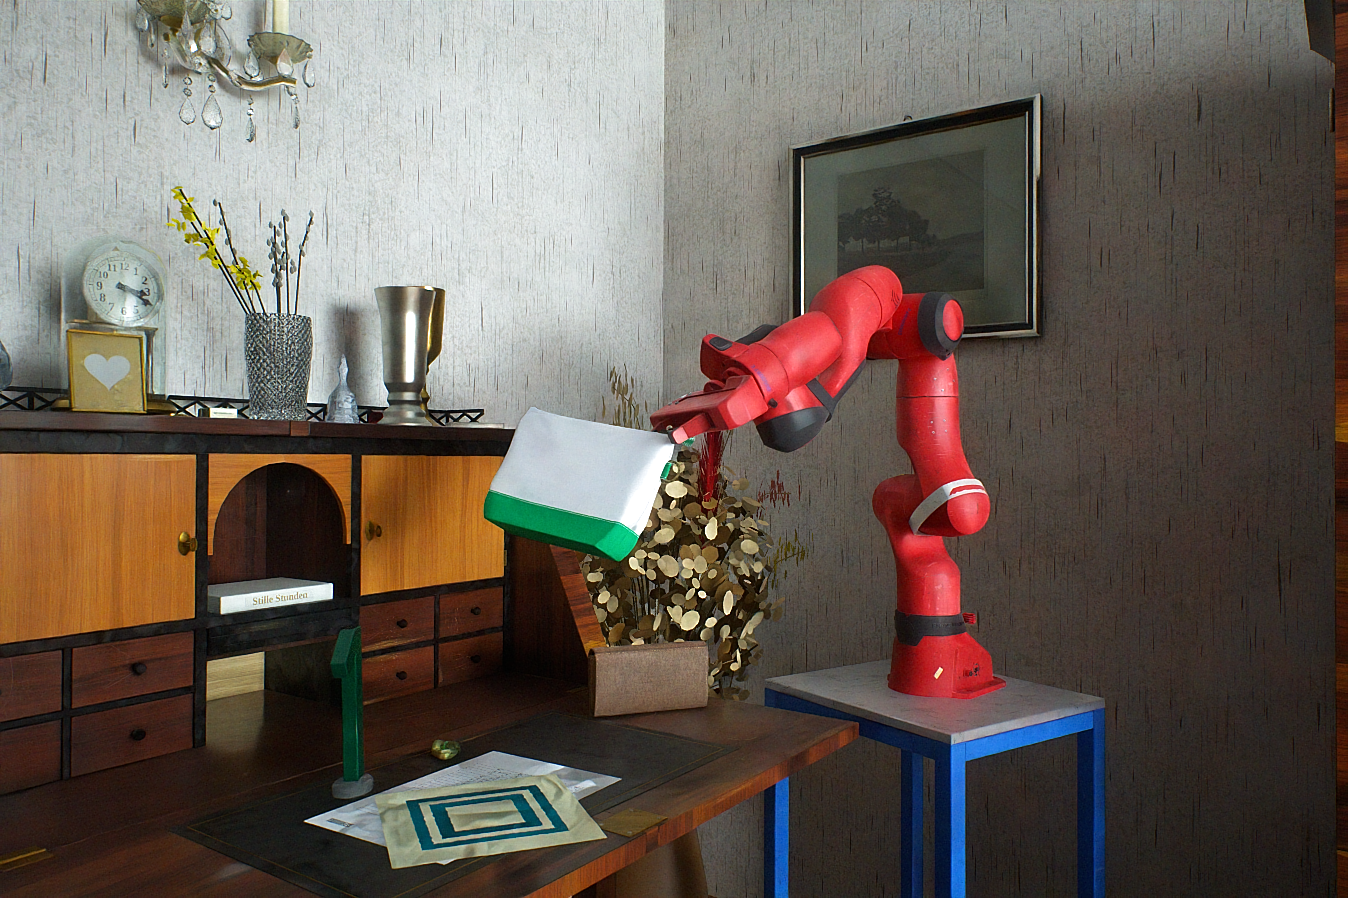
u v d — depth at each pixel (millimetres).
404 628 1601
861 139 2297
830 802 2346
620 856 989
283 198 1716
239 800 1115
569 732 1392
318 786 1161
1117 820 1979
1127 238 1979
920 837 2029
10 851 971
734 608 2073
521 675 1757
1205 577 1893
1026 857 2082
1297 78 1815
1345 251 1382
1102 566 2000
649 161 2598
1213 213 1892
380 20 1887
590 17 2401
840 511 2339
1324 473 1785
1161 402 1940
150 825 1039
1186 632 1911
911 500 1729
